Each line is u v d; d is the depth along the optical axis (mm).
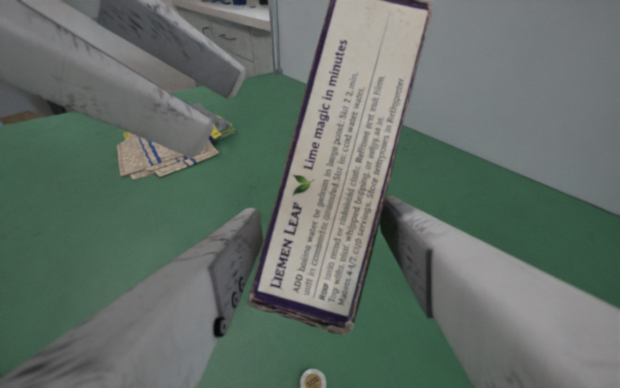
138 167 597
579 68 480
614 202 507
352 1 78
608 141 485
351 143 77
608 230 481
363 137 77
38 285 391
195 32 101
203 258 61
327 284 76
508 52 548
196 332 50
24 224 481
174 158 621
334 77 78
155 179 583
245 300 376
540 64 517
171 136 80
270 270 76
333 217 76
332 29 78
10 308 365
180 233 468
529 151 580
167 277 53
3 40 62
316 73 78
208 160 641
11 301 372
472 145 665
